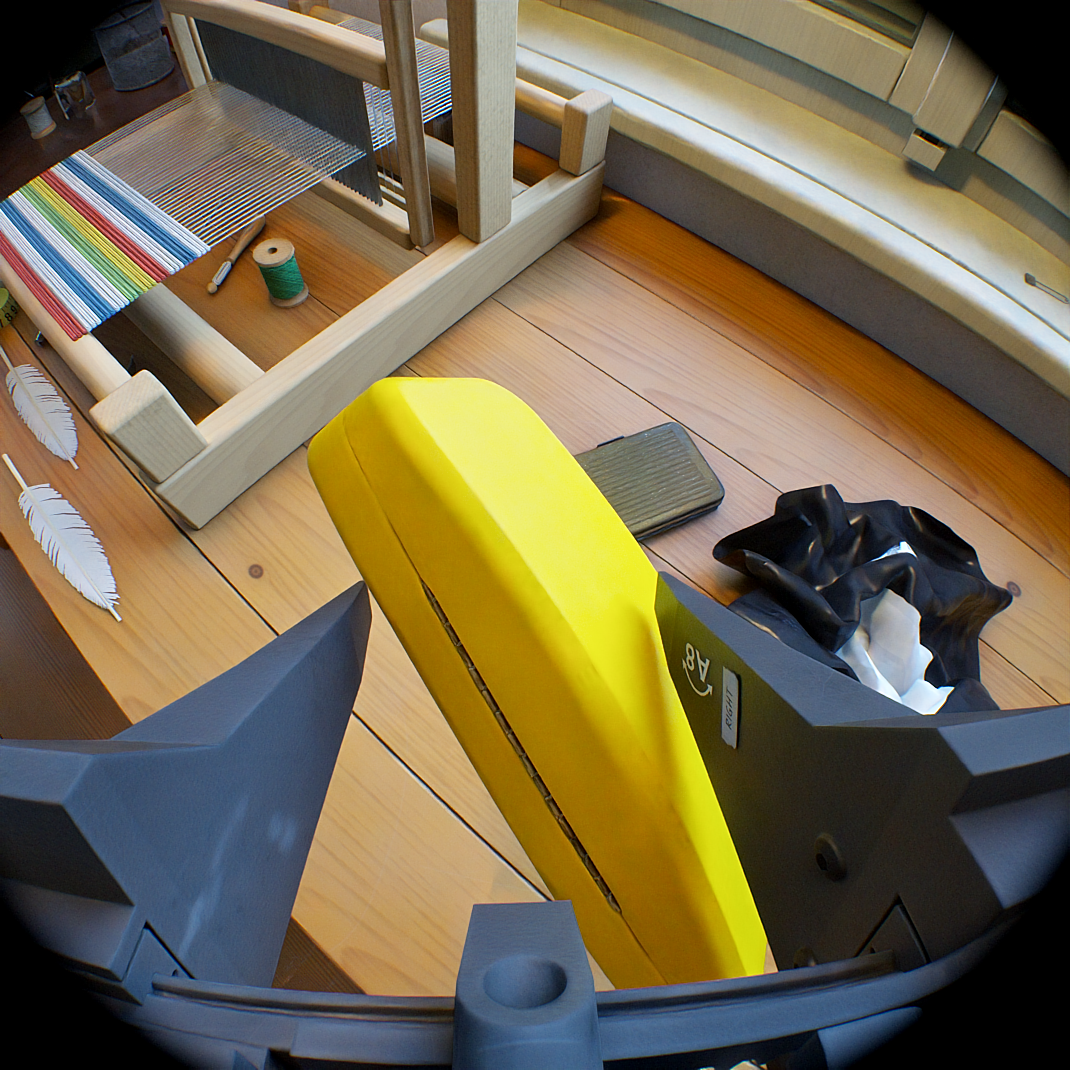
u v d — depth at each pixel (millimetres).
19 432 411
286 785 86
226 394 371
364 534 115
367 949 277
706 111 458
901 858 54
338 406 416
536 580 104
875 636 322
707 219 517
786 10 411
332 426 118
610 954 112
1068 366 350
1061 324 366
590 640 106
